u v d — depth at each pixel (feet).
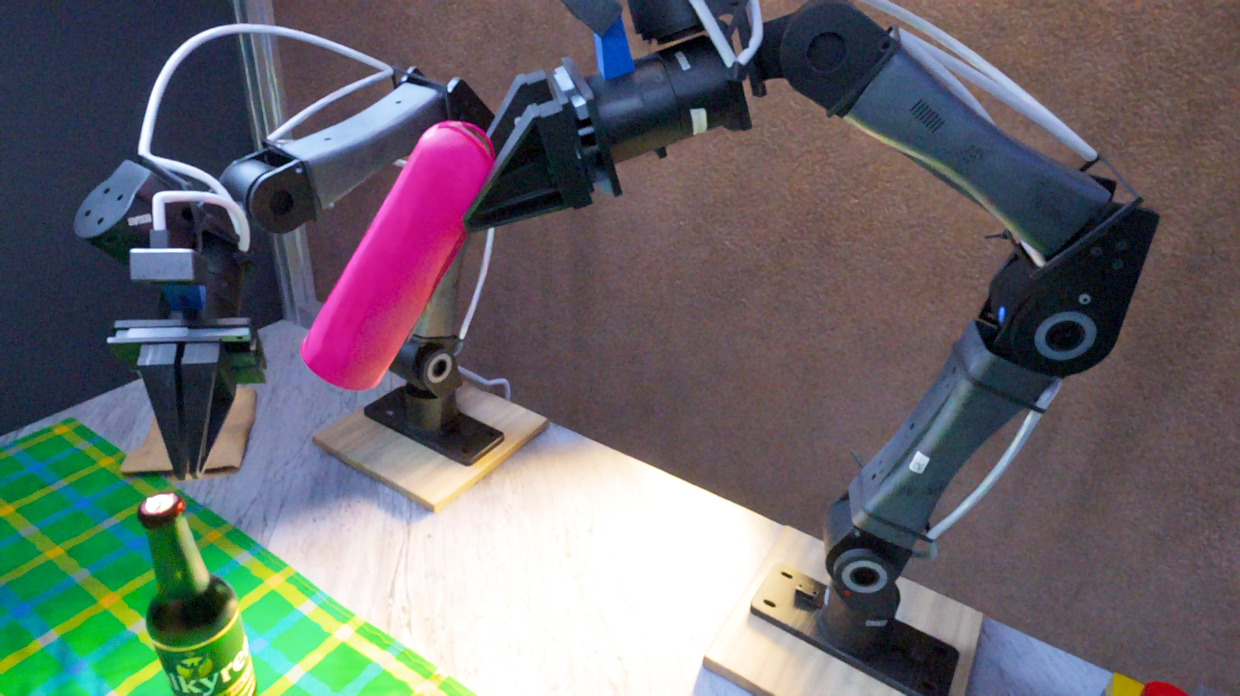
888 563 2.068
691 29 1.585
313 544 2.648
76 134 2.934
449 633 2.357
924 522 2.022
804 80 1.554
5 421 3.047
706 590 2.576
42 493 2.782
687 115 1.622
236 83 3.414
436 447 3.051
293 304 3.941
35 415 3.138
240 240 2.120
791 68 1.548
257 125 3.513
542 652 2.317
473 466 3.002
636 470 3.119
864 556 2.070
